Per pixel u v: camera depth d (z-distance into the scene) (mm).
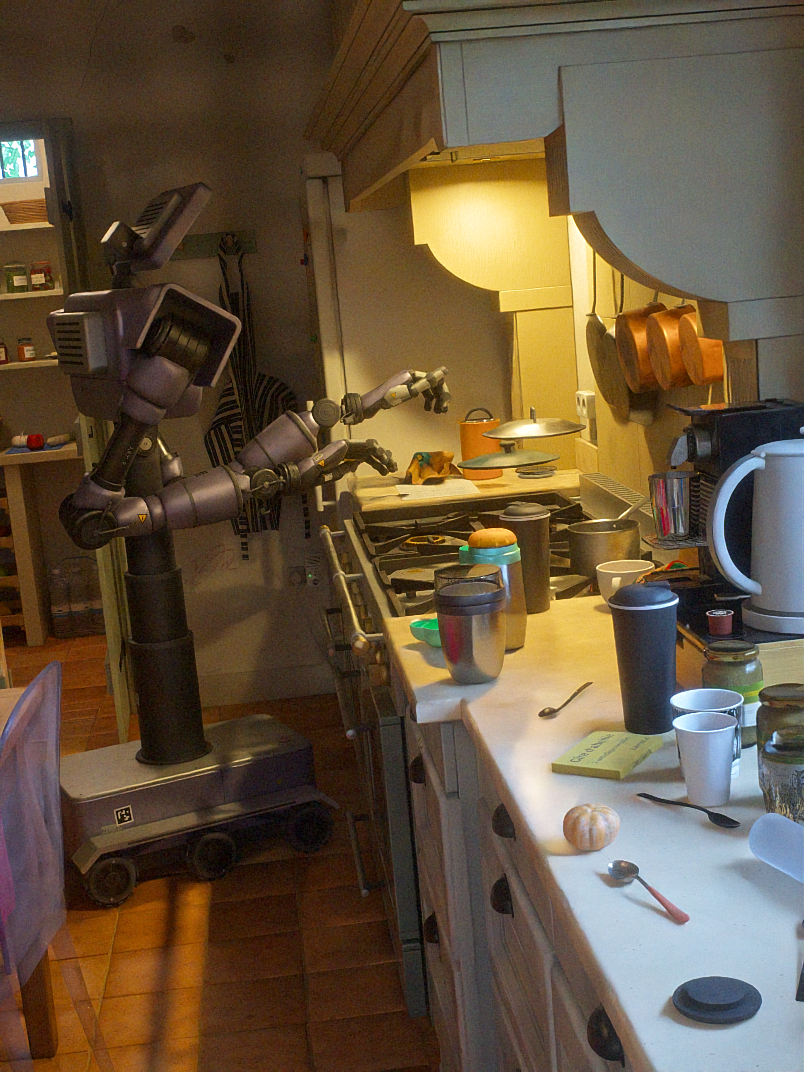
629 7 2099
